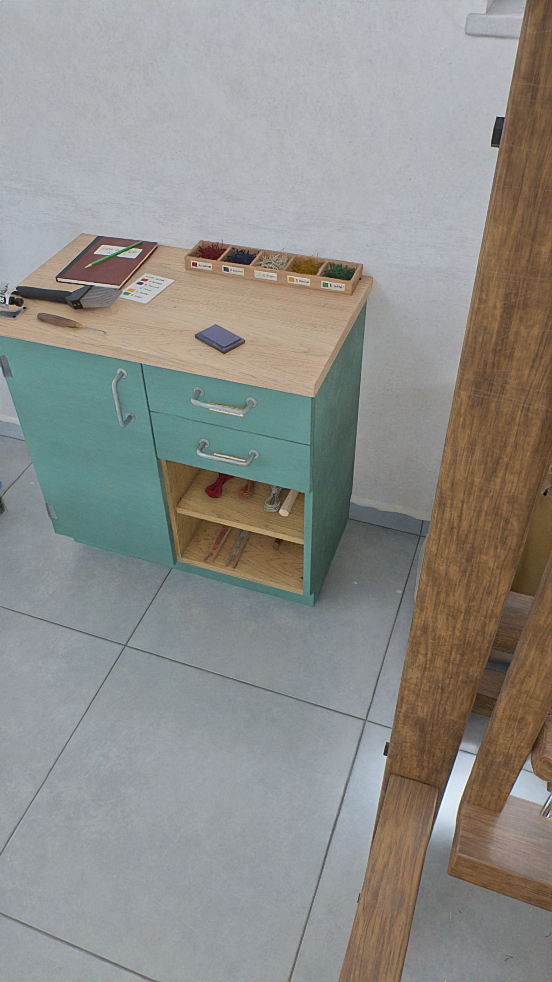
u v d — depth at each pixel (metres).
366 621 1.824
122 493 1.724
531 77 0.343
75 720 1.641
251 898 1.370
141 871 1.408
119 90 1.505
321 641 1.783
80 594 1.901
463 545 0.555
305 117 1.413
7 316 1.479
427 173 1.404
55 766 1.564
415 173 1.411
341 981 0.677
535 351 0.432
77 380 1.525
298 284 1.547
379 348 1.694
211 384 1.405
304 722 1.628
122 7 1.397
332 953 1.303
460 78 1.280
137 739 1.605
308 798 1.504
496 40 1.226
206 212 1.618
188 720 1.636
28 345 1.507
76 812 1.492
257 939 1.321
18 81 1.568
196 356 1.367
